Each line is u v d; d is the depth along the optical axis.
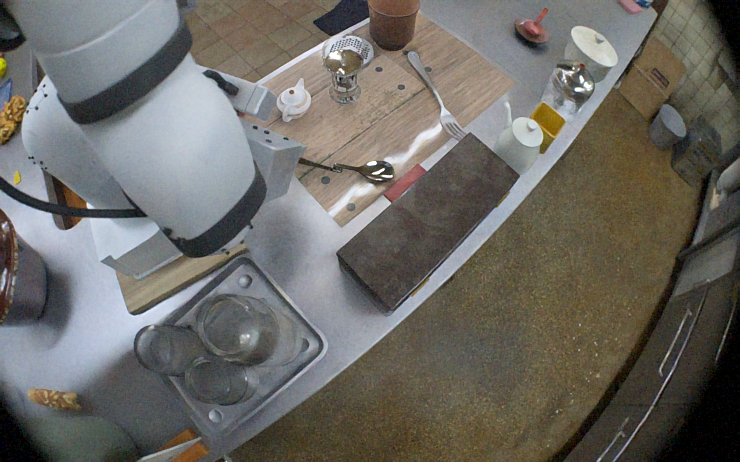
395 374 1.260
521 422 1.142
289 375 0.401
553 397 1.173
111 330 0.423
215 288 0.445
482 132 0.547
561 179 1.582
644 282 1.343
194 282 0.457
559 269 1.403
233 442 0.368
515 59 0.618
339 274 0.462
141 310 0.434
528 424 1.135
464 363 1.266
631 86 1.727
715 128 1.338
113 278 0.456
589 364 1.215
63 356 0.398
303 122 0.556
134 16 0.117
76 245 0.477
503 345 1.286
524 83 0.592
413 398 1.218
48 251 0.471
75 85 0.124
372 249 0.403
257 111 0.302
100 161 0.290
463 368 1.258
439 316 1.348
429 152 0.531
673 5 1.183
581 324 1.294
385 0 0.579
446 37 0.636
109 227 0.393
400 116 0.558
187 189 0.177
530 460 1.060
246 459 1.107
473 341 1.301
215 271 0.464
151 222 0.395
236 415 0.378
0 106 0.639
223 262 0.458
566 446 1.065
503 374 1.237
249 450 1.125
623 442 0.729
